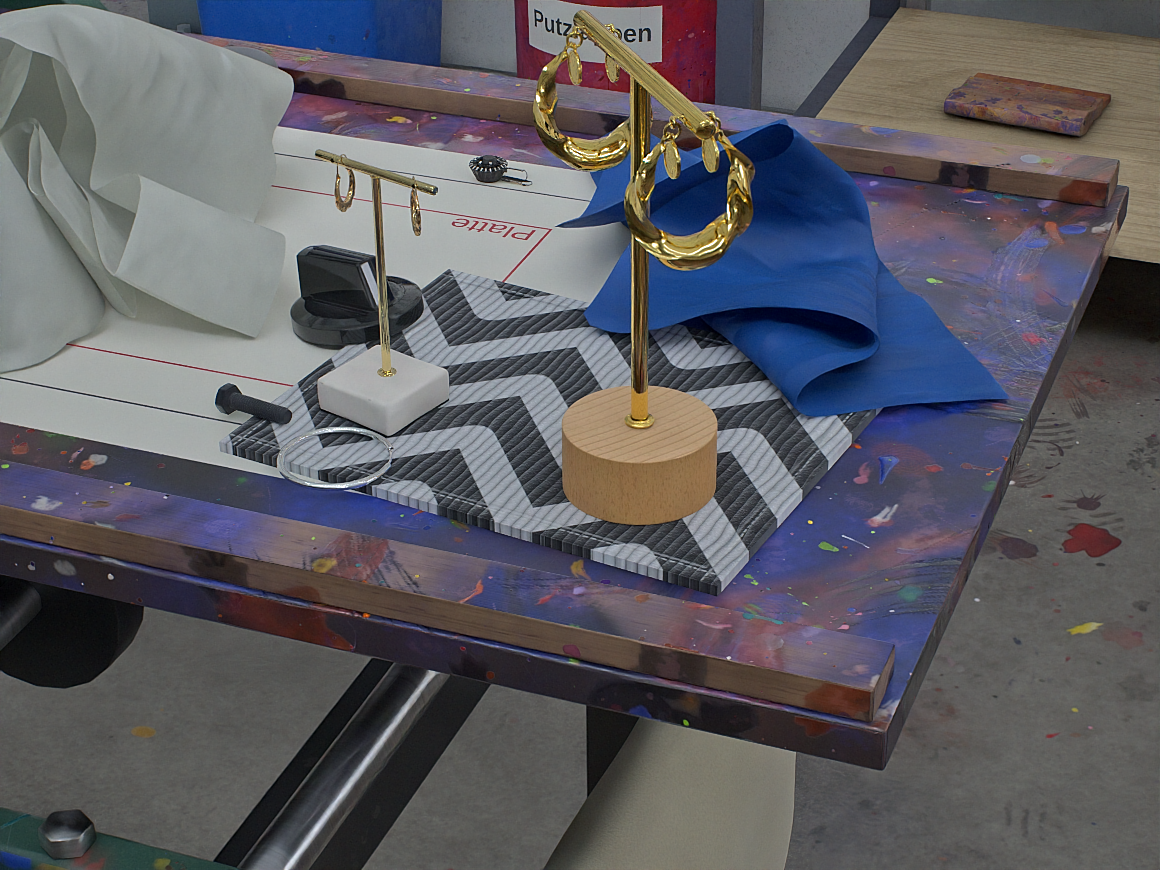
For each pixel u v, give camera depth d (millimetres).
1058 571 2284
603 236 957
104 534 751
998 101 2682
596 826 972
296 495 788
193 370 863
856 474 796
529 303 898
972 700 2108
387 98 1076
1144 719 2081
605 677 702
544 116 747
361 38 3027
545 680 711
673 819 991
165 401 843
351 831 900
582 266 933
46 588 829
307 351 875
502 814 1978
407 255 944
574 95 1055
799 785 2007
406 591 717
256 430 817
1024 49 2891
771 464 794
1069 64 2847
